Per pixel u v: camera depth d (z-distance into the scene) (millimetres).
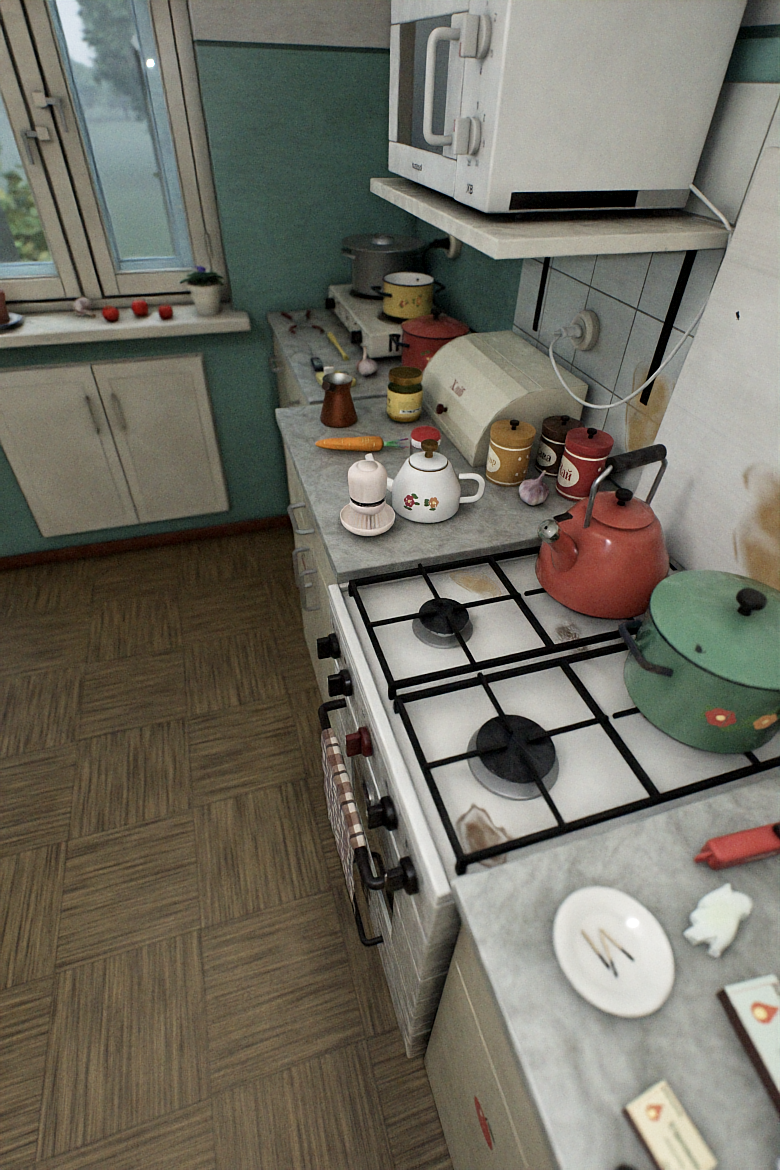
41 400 1876
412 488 1008
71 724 1707
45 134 1579
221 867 1410
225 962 1260
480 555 1002
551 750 703
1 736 1670
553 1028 489
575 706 787
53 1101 1084
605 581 825
